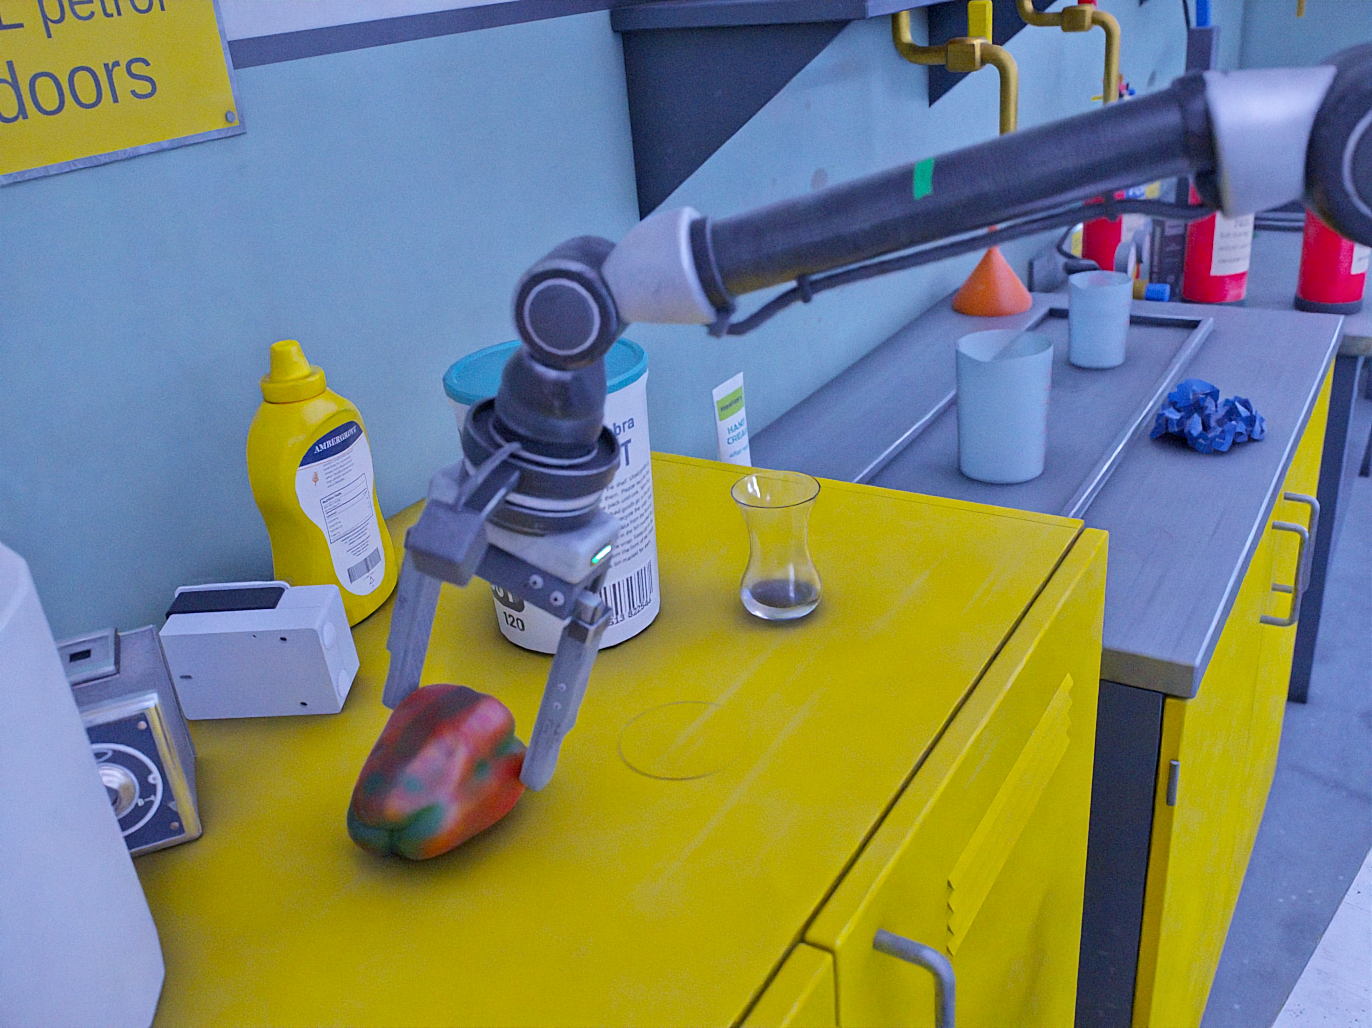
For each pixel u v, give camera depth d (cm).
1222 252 216.1
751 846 59.3
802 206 46.2
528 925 55.7
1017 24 167.5
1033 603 78.5
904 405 153.5
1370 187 39.8
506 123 103.1
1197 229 217.3
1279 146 40.4
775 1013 50.3
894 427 147.1
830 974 53.0
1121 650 99.5
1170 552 113.3
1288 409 141.9
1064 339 170.7
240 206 82.1
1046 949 91.4
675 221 47.3
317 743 70.4
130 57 73.4
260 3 81.0
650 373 127.7
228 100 79.6
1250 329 169.0
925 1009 66.4
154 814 61.6
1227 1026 171.9
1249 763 158.6
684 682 73.0
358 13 88.1
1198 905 132.7
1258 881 196.8
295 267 86.8
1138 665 99.1
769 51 107.2
